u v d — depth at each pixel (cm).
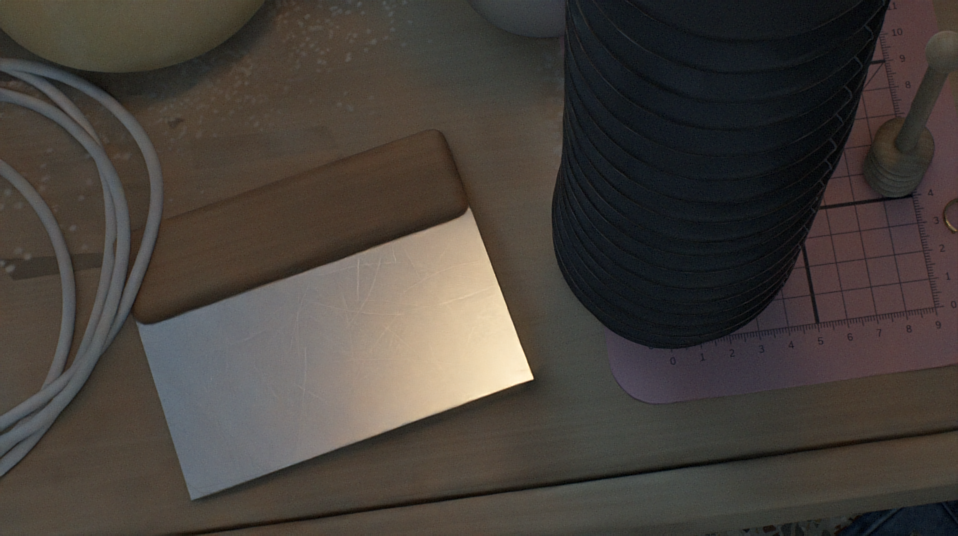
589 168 54.1
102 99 70.1
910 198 68.6
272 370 67.0
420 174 68.2
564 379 67.4
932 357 67.0
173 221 68.0
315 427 66.4
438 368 66.9
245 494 66.5
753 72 42.8
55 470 66.9
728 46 42.6
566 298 68.2
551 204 69.2
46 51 68.4
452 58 70.9
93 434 67.3
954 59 58.4
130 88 70.9
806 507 66.8
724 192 50.4
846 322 67.4
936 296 67.6
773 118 45.8
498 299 67.5
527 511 66.1
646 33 43.0
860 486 66.1
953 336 67.2
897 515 151.2
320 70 70.9
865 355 67.1
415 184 68.1
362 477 66.6
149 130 70.4
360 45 71.2
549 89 70.5
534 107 70.3
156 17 67.1
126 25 67.0
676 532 68.2
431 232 68.3
